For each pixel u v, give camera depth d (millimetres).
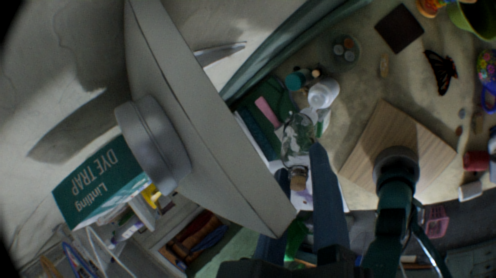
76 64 50
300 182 131
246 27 174
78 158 132
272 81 465
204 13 108
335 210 76
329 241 61
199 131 55
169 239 1950
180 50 57
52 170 81
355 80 333
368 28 240
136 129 56
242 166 62
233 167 60
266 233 68
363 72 308
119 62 89
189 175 107
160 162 63
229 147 61
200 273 1707
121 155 100
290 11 181
